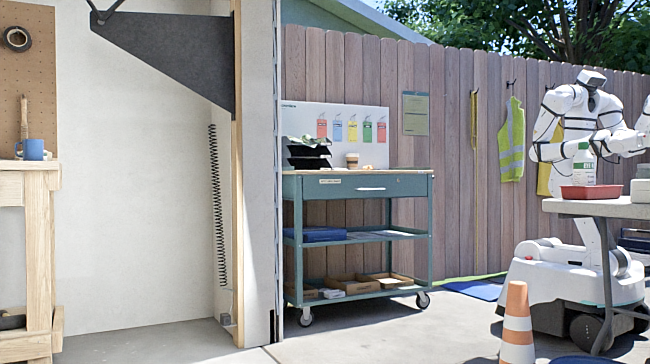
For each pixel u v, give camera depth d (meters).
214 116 2.822
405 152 3.529
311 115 3.143
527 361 1.650
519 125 3.843
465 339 2.480
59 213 2.542
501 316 2.663
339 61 3.278
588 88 2.472
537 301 2.441
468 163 3.794
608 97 2.569
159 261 2.767
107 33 2.091
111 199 2.651
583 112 2.432
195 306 2.861
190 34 2.245
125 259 2.687
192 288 2.851
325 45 3.235
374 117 3.354
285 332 2.608
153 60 2.176
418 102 3.560
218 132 2.747
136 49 2.143
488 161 3.886
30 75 2.452
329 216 3.264
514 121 3.881
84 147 2.588
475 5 12.886
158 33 2.183
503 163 3.937
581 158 1.755
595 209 1.620
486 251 3.892
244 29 2.345
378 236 2.966
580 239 4.390
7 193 1.998
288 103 3.071
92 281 2.616
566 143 2.317
